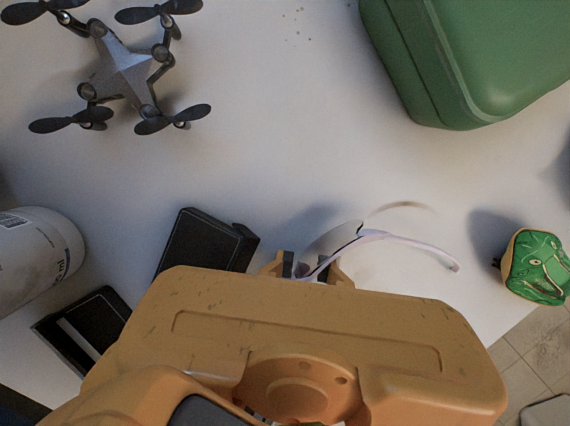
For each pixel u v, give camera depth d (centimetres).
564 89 22.5
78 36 17.7
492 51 13.8
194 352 11.9
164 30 18.1
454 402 10.1
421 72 16.3
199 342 12.4
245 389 12.4
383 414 10.7
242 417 6.0
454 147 22.7
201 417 5.2
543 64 14.3
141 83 16.8
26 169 19.3
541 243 21.2
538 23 13.7
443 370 12.2
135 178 20.4
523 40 13.8
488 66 14.0
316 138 21.2
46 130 15.8
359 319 14.5
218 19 18.3
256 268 23.4
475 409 10.1
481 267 26.2
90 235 21.1
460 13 13.2
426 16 13.8
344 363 11.3
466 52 13.8
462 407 10.1
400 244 24.5
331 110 20.7
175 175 20.6
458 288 26.5
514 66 14.1
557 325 129.2
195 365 11.4
